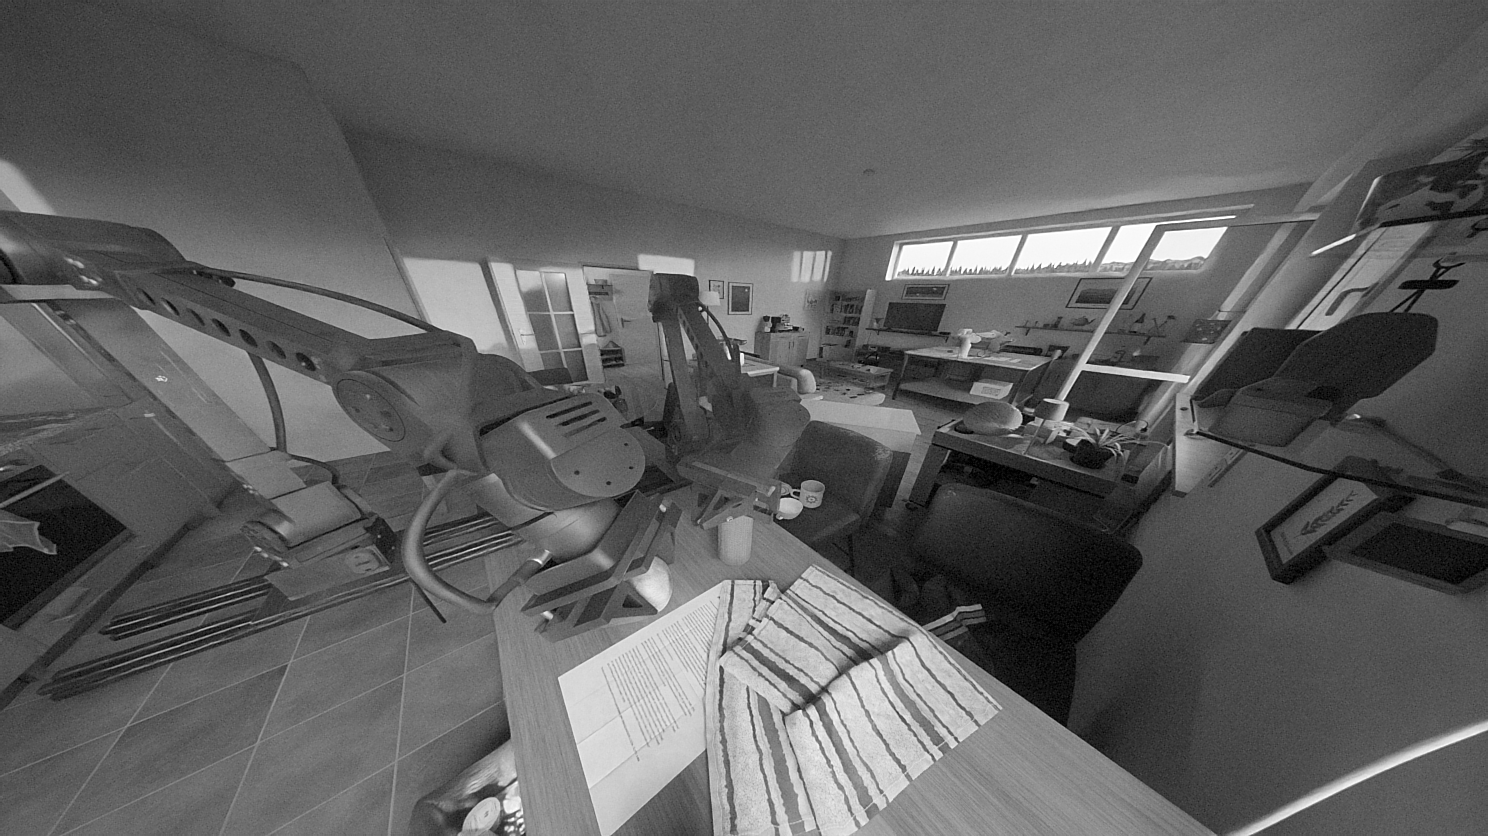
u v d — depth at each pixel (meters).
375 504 2.025
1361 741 0.288
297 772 0.905
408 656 1.197
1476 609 0.274
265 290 2.013
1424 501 0.366
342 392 0.178
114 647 1.196
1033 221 4.318
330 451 2.488
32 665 1.085
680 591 0.514
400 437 0.182
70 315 0.298
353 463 2.483
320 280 2.123
